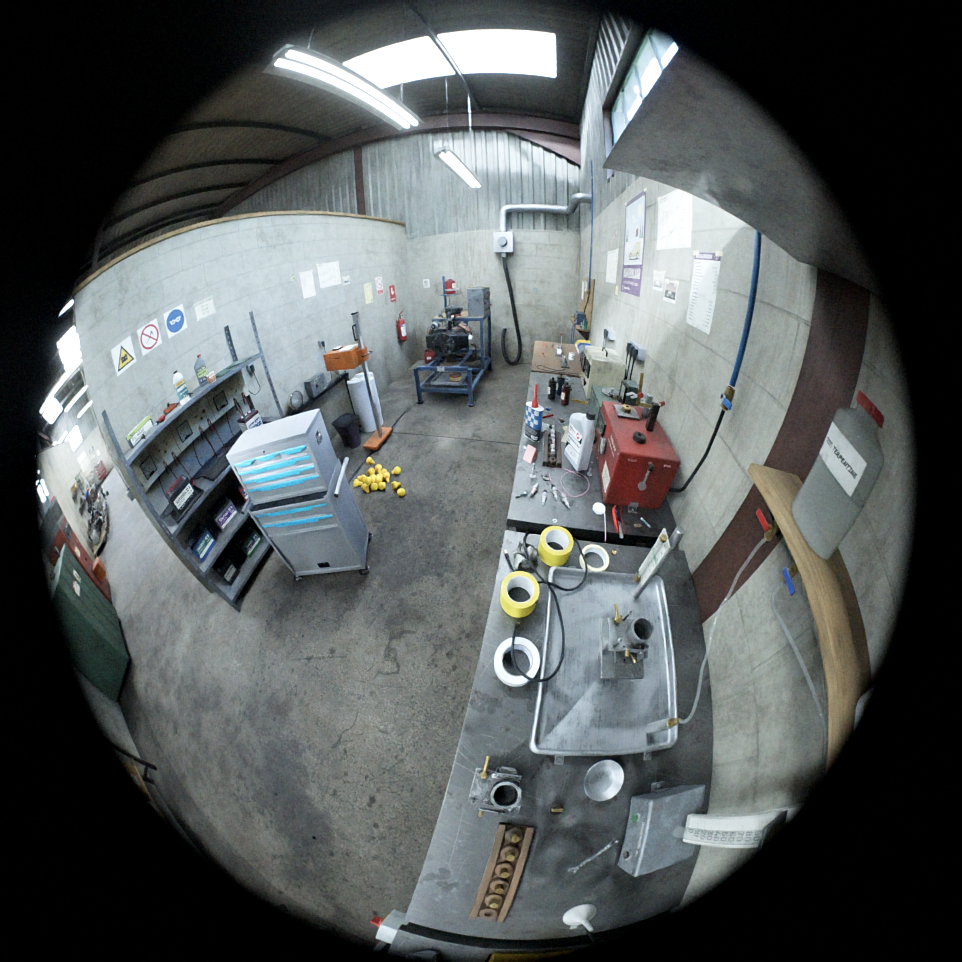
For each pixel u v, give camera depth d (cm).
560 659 58.7
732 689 34.5
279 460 119.4
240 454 109.7
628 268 142.8
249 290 155.1
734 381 50.9
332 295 268.2
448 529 209.9
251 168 214.1
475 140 255.3
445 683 126.3
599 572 74.5
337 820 57.7
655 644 57.2
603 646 50.6
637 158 18.7
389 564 186.5
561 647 61.6
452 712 114.0
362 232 281.1
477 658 137.1
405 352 485.1
